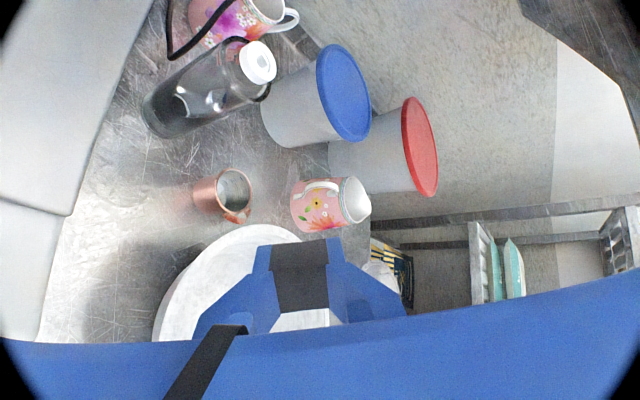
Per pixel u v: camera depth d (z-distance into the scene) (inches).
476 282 35.69
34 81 6.34
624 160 31.96
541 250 48.57
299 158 19.51
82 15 7.37
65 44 6.99
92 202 9.69
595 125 26.51
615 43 11.73
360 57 21.95
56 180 6.63
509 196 46.20
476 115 27.39
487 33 18.75
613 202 29.57
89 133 7.38
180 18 13.43
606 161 32.76
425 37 19.69
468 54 20.67
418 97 25.74
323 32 20.03
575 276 44.46
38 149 6.36
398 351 2.09
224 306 3.06
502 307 2.36
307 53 21.16
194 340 2.36
